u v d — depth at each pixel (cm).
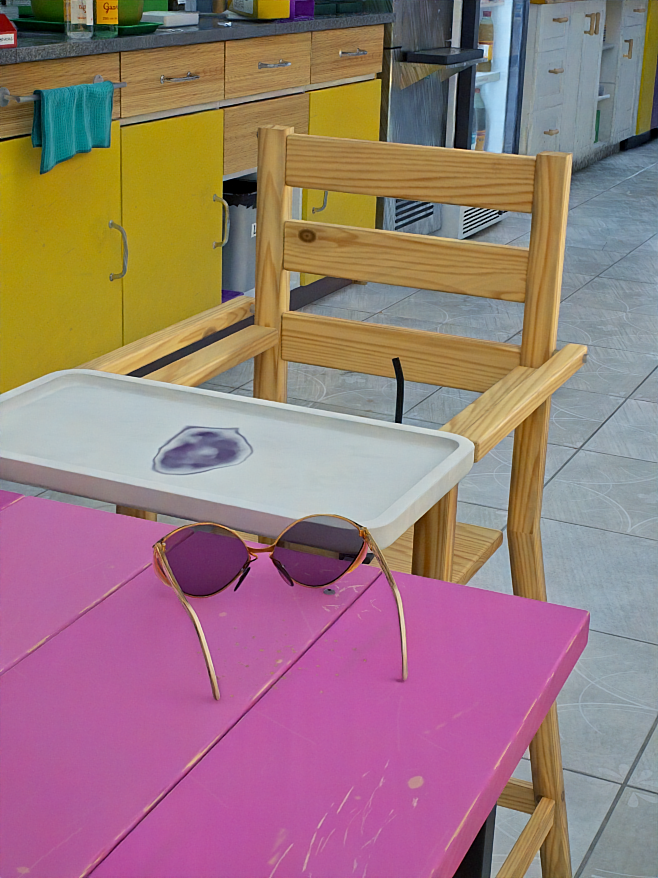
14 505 104.4
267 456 114.6
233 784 71.4
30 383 127.3
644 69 816.8
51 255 324.9
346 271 152.3
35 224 317.5
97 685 80.3
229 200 418.5
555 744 162.8
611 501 314.5
